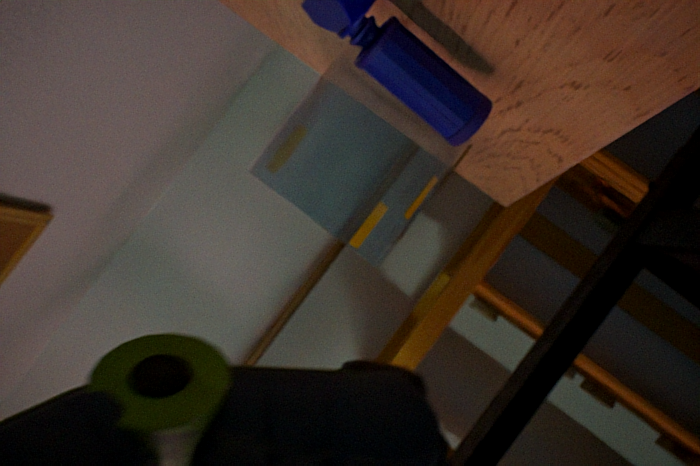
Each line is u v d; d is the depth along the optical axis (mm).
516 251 1465
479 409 1441
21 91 872
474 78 261
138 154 1288
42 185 1065
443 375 1452
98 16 908
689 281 813
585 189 1250
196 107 1377
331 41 354
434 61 233
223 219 1515
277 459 68
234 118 1534
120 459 64
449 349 1456
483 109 237
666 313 1405
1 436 62
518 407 851
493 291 1090
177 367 71
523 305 1454
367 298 1478
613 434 1418
